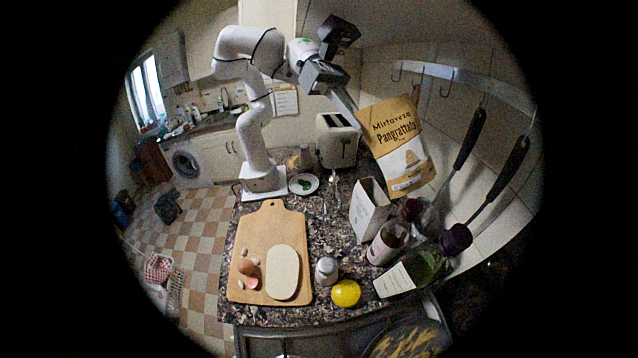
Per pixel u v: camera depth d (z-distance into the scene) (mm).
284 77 320
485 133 177
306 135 813
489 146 172
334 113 701
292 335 208
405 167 226
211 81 1402
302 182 571
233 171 1654
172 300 458
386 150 239
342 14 181
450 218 278
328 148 560
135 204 1168
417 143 232
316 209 484
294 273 290
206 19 728
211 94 1501
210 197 1603
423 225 302
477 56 139
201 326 453
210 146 1383
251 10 369
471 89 184
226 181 1787
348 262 340
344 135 539
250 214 438
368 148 707
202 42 878
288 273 289
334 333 208
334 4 141
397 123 235
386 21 187
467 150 183
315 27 266
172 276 592
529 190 88
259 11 382
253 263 311
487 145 176
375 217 305
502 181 120
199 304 609
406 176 230
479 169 200
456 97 227
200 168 1531
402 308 242
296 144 833
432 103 302
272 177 520
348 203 505
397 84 423
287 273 289
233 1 843
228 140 1405
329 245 382
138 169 1325
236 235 371
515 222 109
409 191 237
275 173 534
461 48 166
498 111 138
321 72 222
